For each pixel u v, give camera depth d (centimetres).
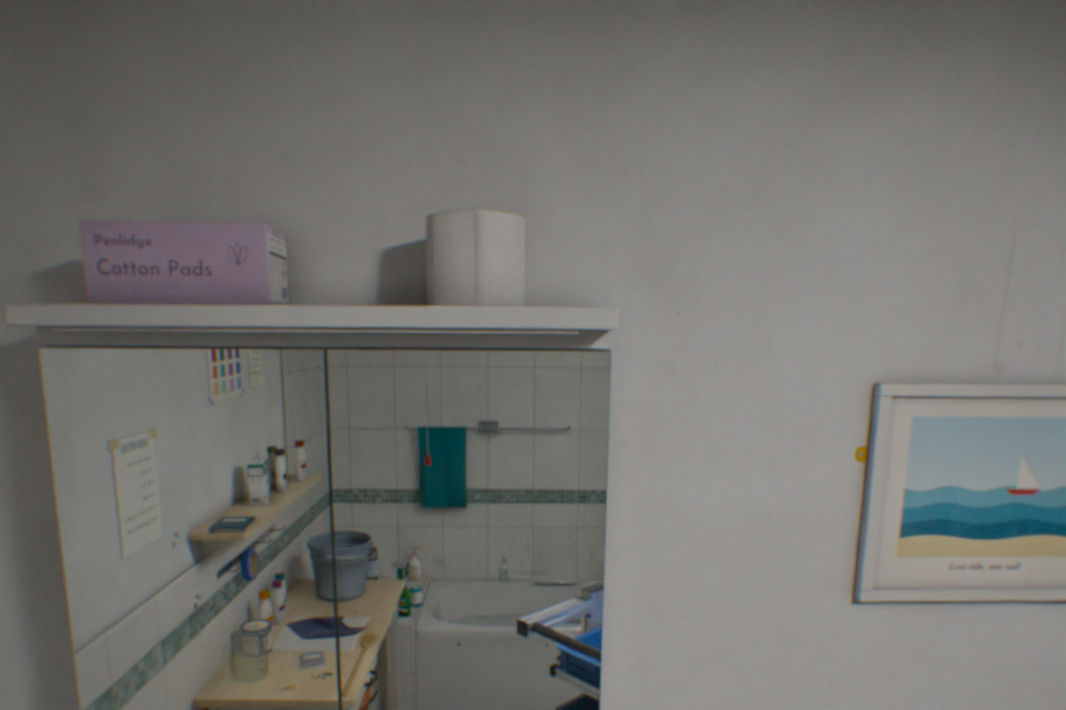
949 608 97.0
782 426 92.0
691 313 89.1
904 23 83.6
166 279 73.9
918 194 87.1
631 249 87.6
